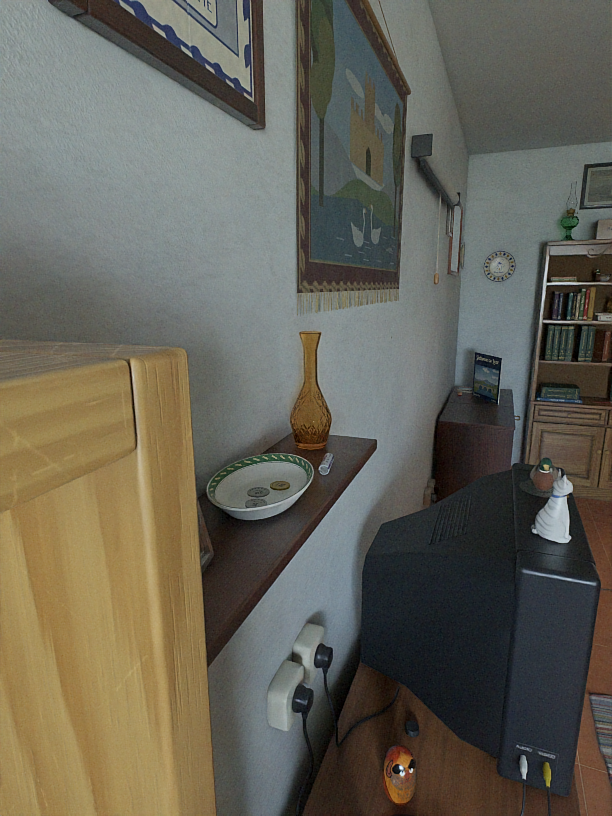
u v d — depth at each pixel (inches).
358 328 47.45
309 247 33.57
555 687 34.52
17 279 13.79
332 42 34.34
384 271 55.12
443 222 102.95
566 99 104.21
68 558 4.20
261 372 28.58
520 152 143.51
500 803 36.42
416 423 88.82
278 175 28.67
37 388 2.78
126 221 17.55
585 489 145.75
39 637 4.59
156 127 18.64
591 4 68.82
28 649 4.69
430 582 40.19
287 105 29.07
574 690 34.07
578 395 142.43
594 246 131.40
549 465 43.90
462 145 127.69
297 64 29.32
